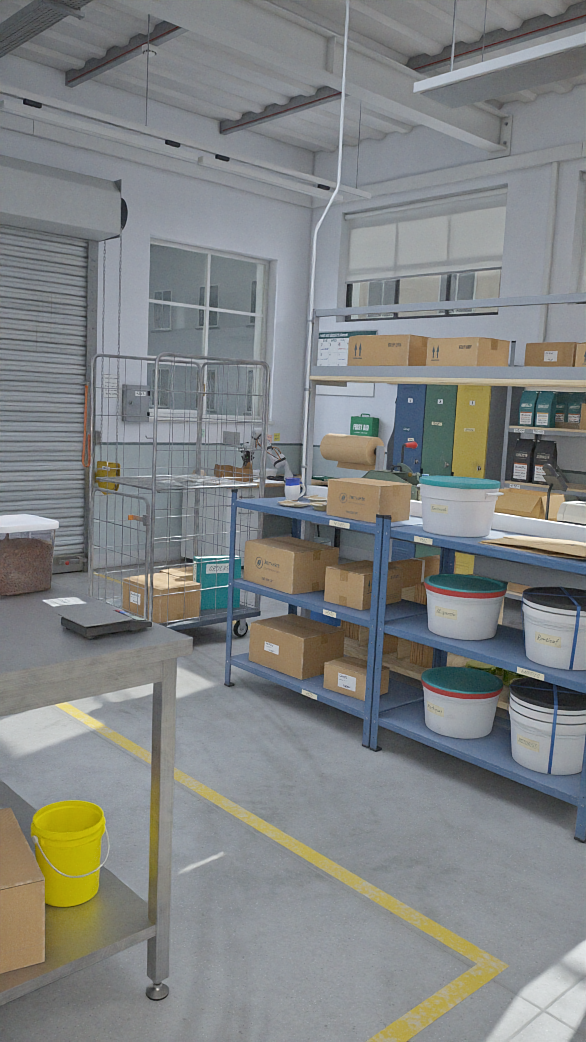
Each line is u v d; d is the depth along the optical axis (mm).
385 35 5404
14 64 6015
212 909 2409
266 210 7730
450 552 3778
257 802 3071
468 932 2358
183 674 4454
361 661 3925
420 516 3925
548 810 3114
